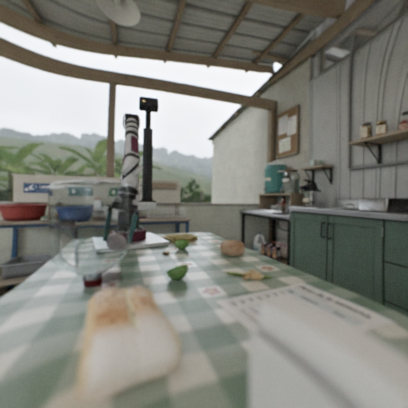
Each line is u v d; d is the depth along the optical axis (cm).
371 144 210.6
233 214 336.2
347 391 16.6
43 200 251.2
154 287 59.6
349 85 237.0
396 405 14.7
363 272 161.9
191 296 54.6
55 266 74.4
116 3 173.9
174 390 27.6
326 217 193.1
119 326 32.6
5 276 209.9
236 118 487.5
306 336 19.1
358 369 15.8
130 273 70.1
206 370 30.8
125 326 32.7
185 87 308.7
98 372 26.9
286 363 20.0
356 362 15.9
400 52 204.5
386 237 147.7
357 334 18.5
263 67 352.6
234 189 490.9
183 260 85.2
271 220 358.5
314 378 17.9
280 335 21.7
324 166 253.4
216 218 326.9
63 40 261.1
